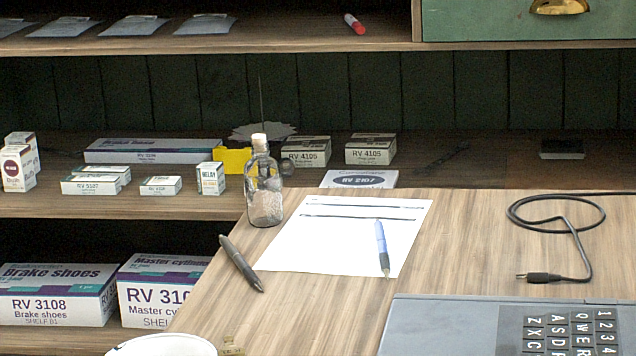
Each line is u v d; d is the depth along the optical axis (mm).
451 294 1045
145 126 2772
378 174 2327
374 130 2656
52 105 2799
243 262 1116
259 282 1078
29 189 2401
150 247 2887
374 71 2618
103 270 2552
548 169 2322
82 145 2679
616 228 1170
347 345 963
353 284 1078
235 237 1207
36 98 2800
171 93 2730
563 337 921
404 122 2647
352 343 966
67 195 2352
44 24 2385
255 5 2449
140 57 2712
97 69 2743
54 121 2813
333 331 989
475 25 1986
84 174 2402
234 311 1038
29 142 2463
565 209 1228
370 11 2314
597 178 2255
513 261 1107
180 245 2869
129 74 2733
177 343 827
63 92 2781
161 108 2748
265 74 2669
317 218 1244
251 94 2693
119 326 2470
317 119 2684
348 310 1026
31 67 2774
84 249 2898
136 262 2470
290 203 1294
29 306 2482
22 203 2322
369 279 1087
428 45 2022
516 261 1106
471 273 1086
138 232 2878
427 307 987
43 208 2286
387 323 963
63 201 2319
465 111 2611
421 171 2356
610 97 2538
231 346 969
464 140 2545
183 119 2747
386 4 2374
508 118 2632
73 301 2461
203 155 2488
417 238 1176
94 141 2704
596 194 1259
